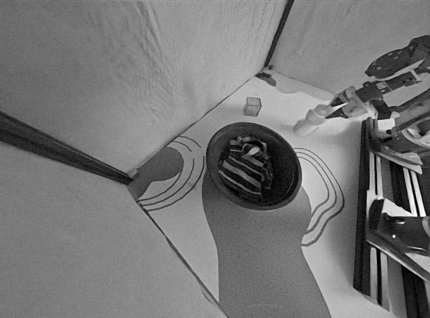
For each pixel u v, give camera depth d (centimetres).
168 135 51.6
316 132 61.4
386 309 26.1
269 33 74.3
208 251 33.5
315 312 28.0
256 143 53.0
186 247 33.8
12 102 17.8
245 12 46.0
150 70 31.0
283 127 62.6
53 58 18.2
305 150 54.6
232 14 42.2
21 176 16.3
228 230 36.4
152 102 36.6
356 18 60.0
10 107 17.9
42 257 11.3
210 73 50.5
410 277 30.8
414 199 40.4
